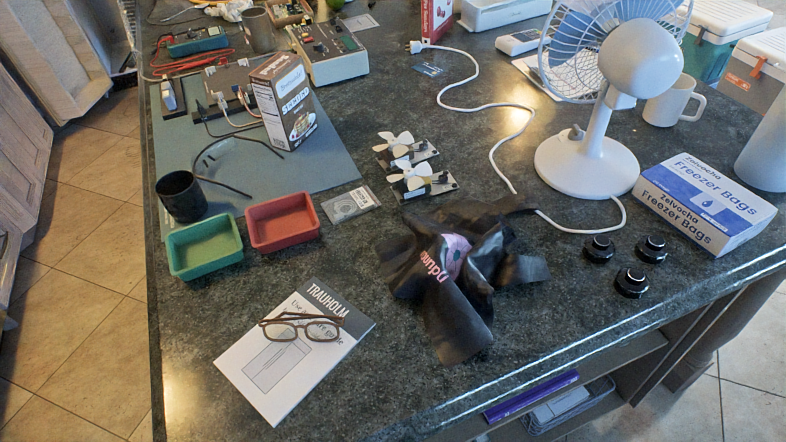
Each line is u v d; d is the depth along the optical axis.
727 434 1.412
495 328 0.703
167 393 0.663
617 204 0.866
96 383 1.655
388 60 1.308
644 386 1.298
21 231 2.059
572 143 0.948
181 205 0.848
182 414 0.640
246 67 1.301
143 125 1.173
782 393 1.486
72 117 2.643
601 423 1.457
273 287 0.782
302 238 0.835
